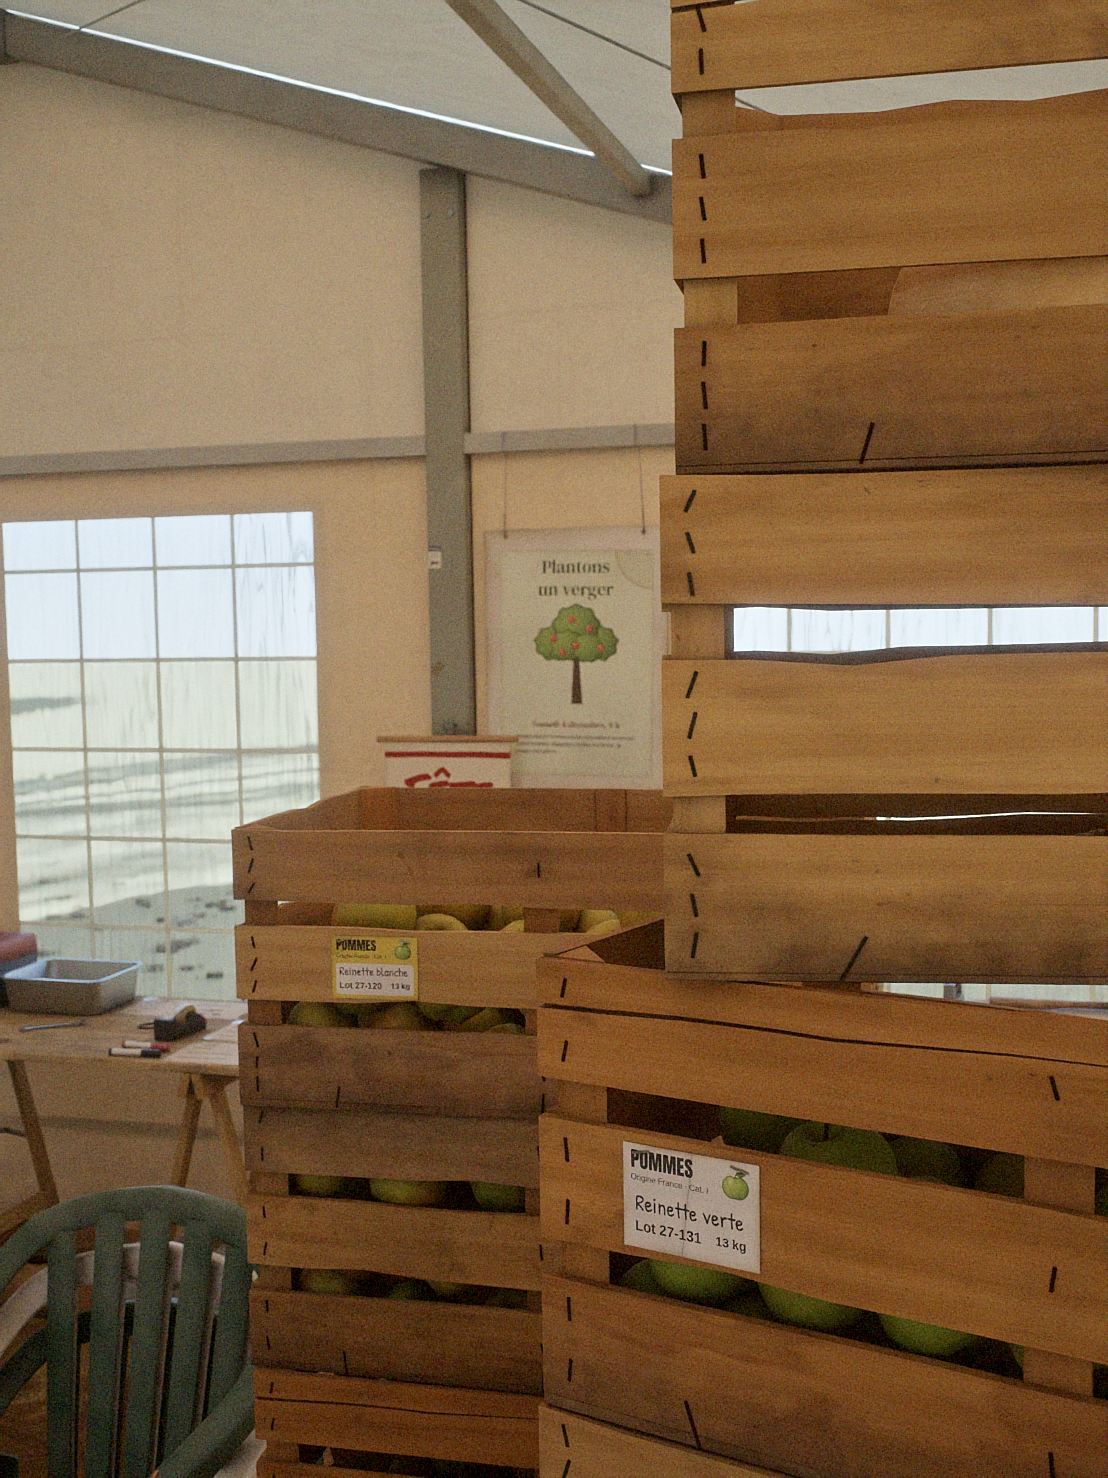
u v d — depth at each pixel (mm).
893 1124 838
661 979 906
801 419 851
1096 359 818
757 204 847
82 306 4691
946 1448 835
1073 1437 799
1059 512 834
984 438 832
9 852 4899
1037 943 852
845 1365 863
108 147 4630
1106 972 849
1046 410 825
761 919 870
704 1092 896
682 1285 929
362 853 1533
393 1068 1544
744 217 849
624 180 3969
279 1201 1600
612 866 1486
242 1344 2267
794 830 1158
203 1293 2301
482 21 2895
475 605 4427
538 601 4361
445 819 1923
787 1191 873
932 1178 967
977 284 853
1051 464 840
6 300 4760
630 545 4279
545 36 3200
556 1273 965
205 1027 4260
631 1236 928
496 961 1515
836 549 849
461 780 4386
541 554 4348
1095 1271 787
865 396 843
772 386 853
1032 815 1136
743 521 854
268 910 1566
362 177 4432
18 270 4741
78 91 4642
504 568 4380
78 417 4723
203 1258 2309
